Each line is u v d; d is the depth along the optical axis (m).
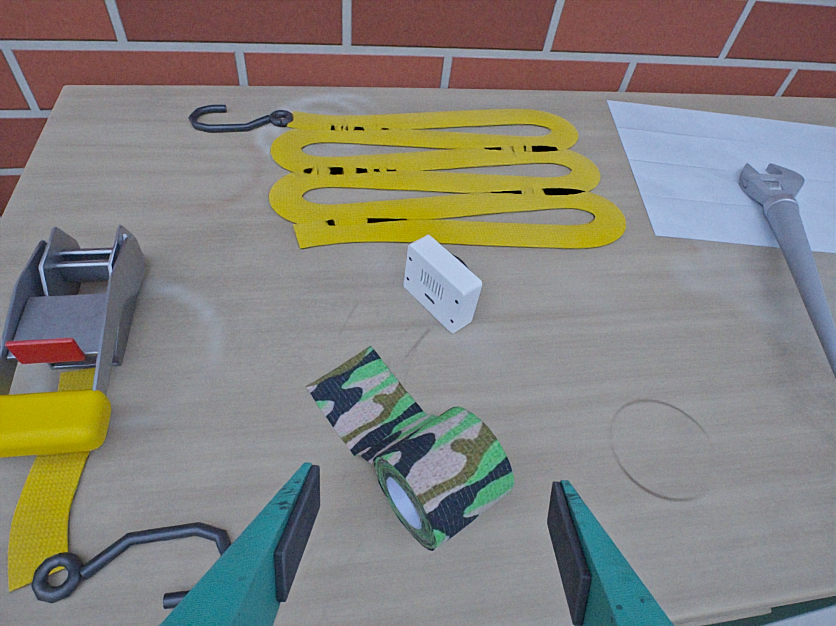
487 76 0.562
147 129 0.469
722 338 0.384
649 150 0.522
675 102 0.587
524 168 0.485
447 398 0.333
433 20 0.509
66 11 0.458
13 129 0.533
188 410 0.311
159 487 0.283
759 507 0.308
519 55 0.548
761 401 0.354
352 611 0.256
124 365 0.325
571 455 0.317
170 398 0.315
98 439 0.265
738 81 0.608
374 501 0.290
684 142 0.537
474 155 0.486
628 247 0.434
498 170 0.480
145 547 0.264
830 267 0.443
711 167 0.515
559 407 0.336
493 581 0.270
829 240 0.464
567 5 0.515
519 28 0.526
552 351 0.362
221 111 0.492
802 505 0.311
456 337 0.362
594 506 0.299
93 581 0.253
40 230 0.385
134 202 0.412
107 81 0.510
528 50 0.545
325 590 0.261
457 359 0.351
